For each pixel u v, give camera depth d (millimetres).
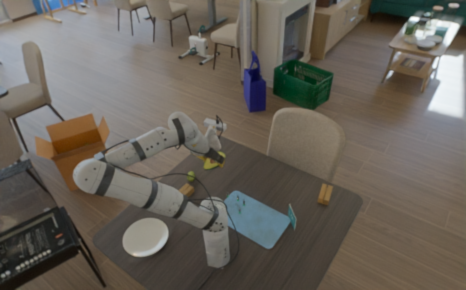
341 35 4446
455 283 1923
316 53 4213
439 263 2022
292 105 3439
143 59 4477
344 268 2027
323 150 1855
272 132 1994
